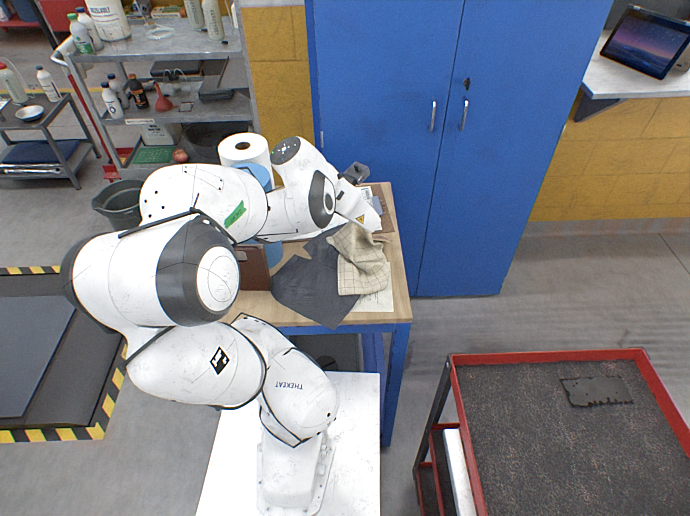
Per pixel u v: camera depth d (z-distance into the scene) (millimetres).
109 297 449
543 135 1503
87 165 3030
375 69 1322
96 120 2335
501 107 1423
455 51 1301
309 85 1808
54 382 1852
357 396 1074
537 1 1196
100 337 2005
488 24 1236
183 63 3133
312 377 690
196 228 454
